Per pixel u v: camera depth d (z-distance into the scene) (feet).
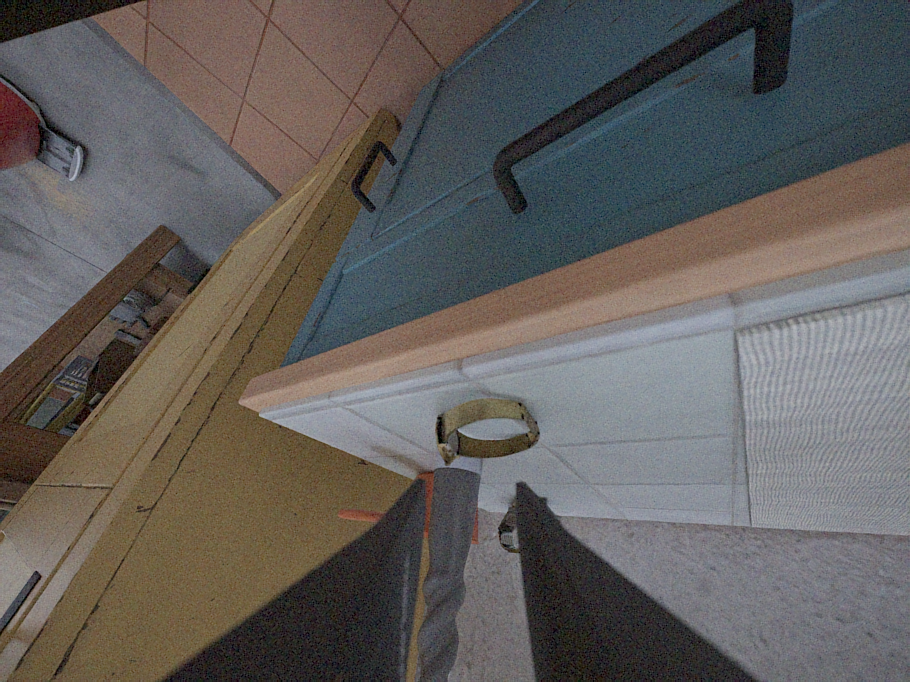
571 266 0.403
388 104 2.479
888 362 0.328
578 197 0.556
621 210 0.479
